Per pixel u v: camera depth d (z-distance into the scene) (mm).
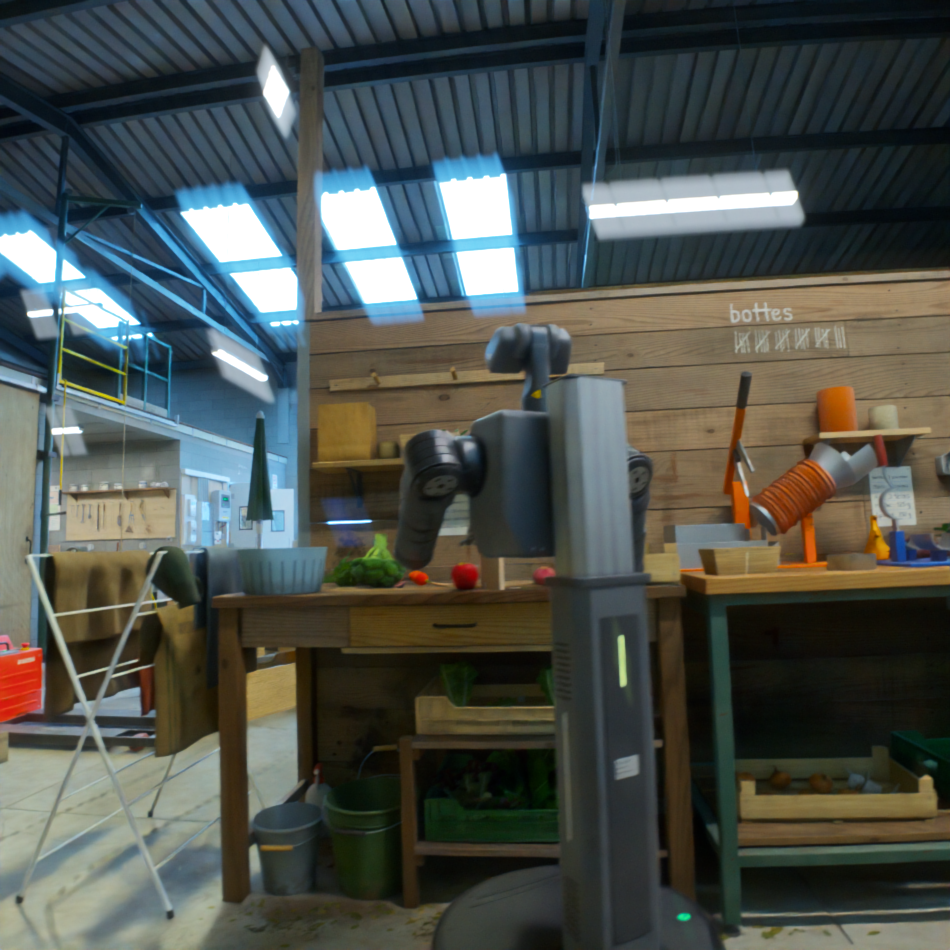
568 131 7437
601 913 998
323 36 5998
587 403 1120
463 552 2414
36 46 5767
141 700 2043
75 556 1994
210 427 12572
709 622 1608
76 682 1765
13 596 5727
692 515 2331
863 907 1585
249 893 1787
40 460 6204
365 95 6845
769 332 2372
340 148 7652
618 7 4080
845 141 7285
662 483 2356
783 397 2341
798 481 2006
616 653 1064
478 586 1892
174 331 11582
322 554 1954
